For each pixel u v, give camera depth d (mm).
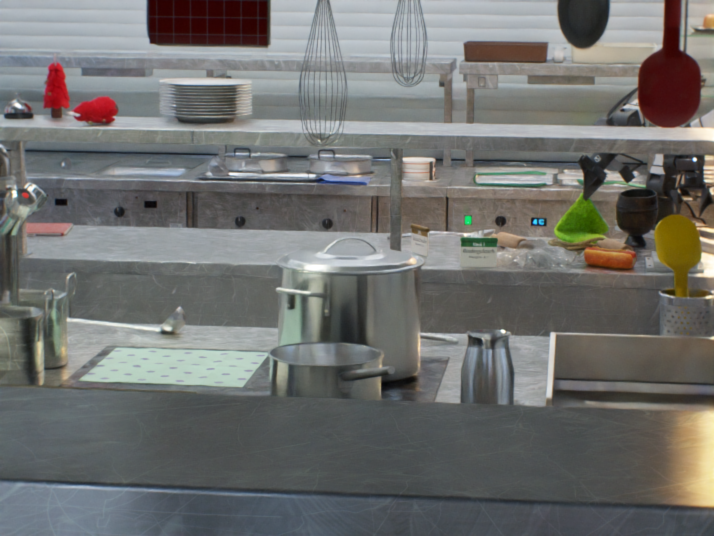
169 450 1041
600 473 1004
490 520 958
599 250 5415
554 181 7354
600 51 7501
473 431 1088
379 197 7260
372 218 7297
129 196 7370
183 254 5567
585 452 1045
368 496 964
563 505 953
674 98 3133
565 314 5341
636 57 7491
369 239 5884
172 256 5529
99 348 4065
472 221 7235
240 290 5435
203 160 8001
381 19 7996
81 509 981
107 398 1159
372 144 5179
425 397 3644
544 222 7203
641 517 949
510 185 7217
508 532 958
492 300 5358
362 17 8004
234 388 3704
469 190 7192
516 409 1141
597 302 5326
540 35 7933
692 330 3874
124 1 8106
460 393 3423
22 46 8188
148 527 979
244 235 5942
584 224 5901
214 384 3732
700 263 5416
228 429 1088
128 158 8049
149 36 3211
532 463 1022
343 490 968
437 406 1147
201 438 1067
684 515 946
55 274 5489
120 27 8127
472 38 7967
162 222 7372
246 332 4247
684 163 5569
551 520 954
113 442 1057
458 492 966
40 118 5519
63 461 1017
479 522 959
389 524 964
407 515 962
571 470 1009
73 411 1126
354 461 1022
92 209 7395
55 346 3862
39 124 5335
